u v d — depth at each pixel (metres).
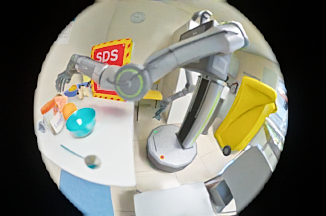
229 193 0.262
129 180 0.107
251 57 0.771
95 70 0.165
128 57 0.260
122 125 0.236
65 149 0.082
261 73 0.627
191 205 0.173
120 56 0.253
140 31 0.889
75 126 0.148
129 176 0.115
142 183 0.543
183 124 0.755
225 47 0.106
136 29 0.841
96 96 0.356
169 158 0.615
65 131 0.121
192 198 0.211
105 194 0.156
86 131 0.138
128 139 0.197
